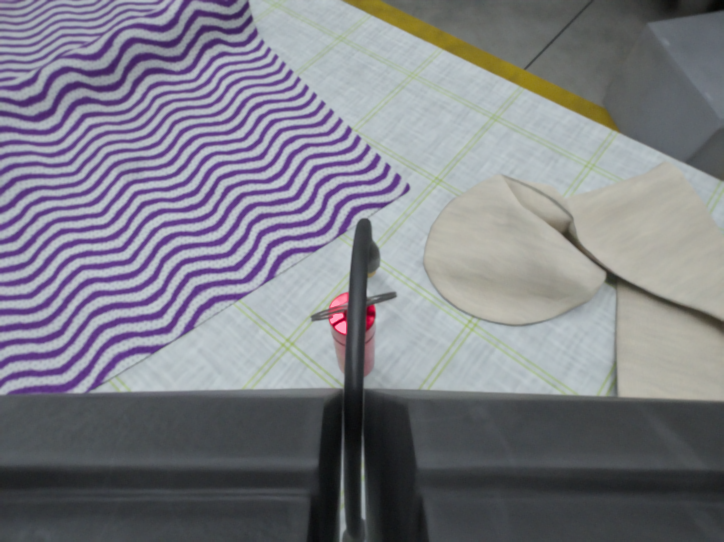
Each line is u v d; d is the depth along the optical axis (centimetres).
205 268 23.7
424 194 25.8
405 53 31.4
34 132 27.9
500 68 141.6
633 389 19.5
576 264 20.7
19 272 23.7
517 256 21.3
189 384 21.0
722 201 25.0
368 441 8.1
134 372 21.4
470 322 22.1
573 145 27.2
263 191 26.0
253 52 31.7
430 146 27.4
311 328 22.1
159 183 26.4
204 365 21.4
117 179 26.6
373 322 15.7
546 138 27.5
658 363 20.1
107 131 28.5
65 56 27.9
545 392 20.4
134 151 27.6
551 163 26.6
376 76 30.4
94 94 28.9
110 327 22.3
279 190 26.0
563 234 22.3
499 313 22.0
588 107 132.8
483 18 153.3
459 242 22.9
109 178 26.7
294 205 25.5
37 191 26.2
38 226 25.1
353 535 13.3
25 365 21.5
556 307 21.6
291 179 26.3
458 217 23.5
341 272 23.6
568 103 133.8
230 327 22.3
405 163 26.9
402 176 26.4
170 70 30.4
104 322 22.4
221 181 26.4
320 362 21.3
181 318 22.4
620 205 23.0
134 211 25.5
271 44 32.2
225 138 28.0
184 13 29.3
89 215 25.5
